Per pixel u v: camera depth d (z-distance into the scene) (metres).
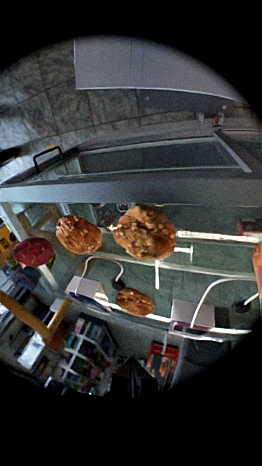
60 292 0.656
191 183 0.207
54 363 5.174
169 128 0.639
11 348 3.641
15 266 2.312
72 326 4.567
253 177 0.173
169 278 1.756
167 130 0.606
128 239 0.261
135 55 0.216
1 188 0.381
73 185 0.286
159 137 0.573
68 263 2.449
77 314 3.867
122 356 5.005
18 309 1.002
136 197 0.251
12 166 1.691
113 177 0.265
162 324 0.477
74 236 0.312
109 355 3.828
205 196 0.209
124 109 0.985
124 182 0.244
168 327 0.469
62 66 0.945
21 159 1.579
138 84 0.241
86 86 0.271
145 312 0.388
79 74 0.262
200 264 1.473
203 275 1.537
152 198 0.242
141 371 0.177
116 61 0.231
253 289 1.384
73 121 1.156
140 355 4.194
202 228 0.715
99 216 0.922
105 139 0.719
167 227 0.236
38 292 4.075
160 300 2.084
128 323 2.976
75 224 0.306
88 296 0.406
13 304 1.001
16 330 3.836
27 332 3.896
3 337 3.467
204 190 0.205
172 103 0.857
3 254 1.330
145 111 0.948
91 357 3.151
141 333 3.064
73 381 2.645
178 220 0.741
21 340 3.724
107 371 4.710
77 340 3.118
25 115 1.268
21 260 0.339
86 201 0.296
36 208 1.954
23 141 1.437
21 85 1.118
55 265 2.672
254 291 1.393
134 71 0.231
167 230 0.240
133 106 0.956
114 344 3.974
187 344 1.488
